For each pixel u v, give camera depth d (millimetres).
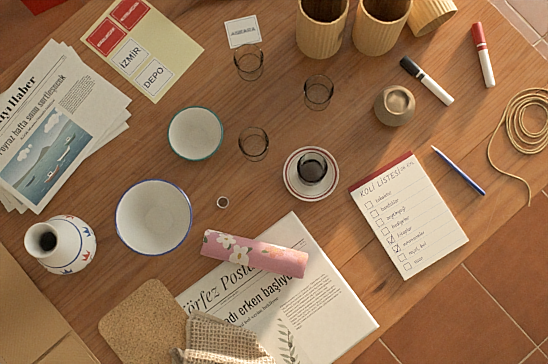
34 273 1442
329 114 1478
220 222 1450
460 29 1499
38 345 1409
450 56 1492
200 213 1453
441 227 1435
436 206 1441
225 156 1469
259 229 1447
